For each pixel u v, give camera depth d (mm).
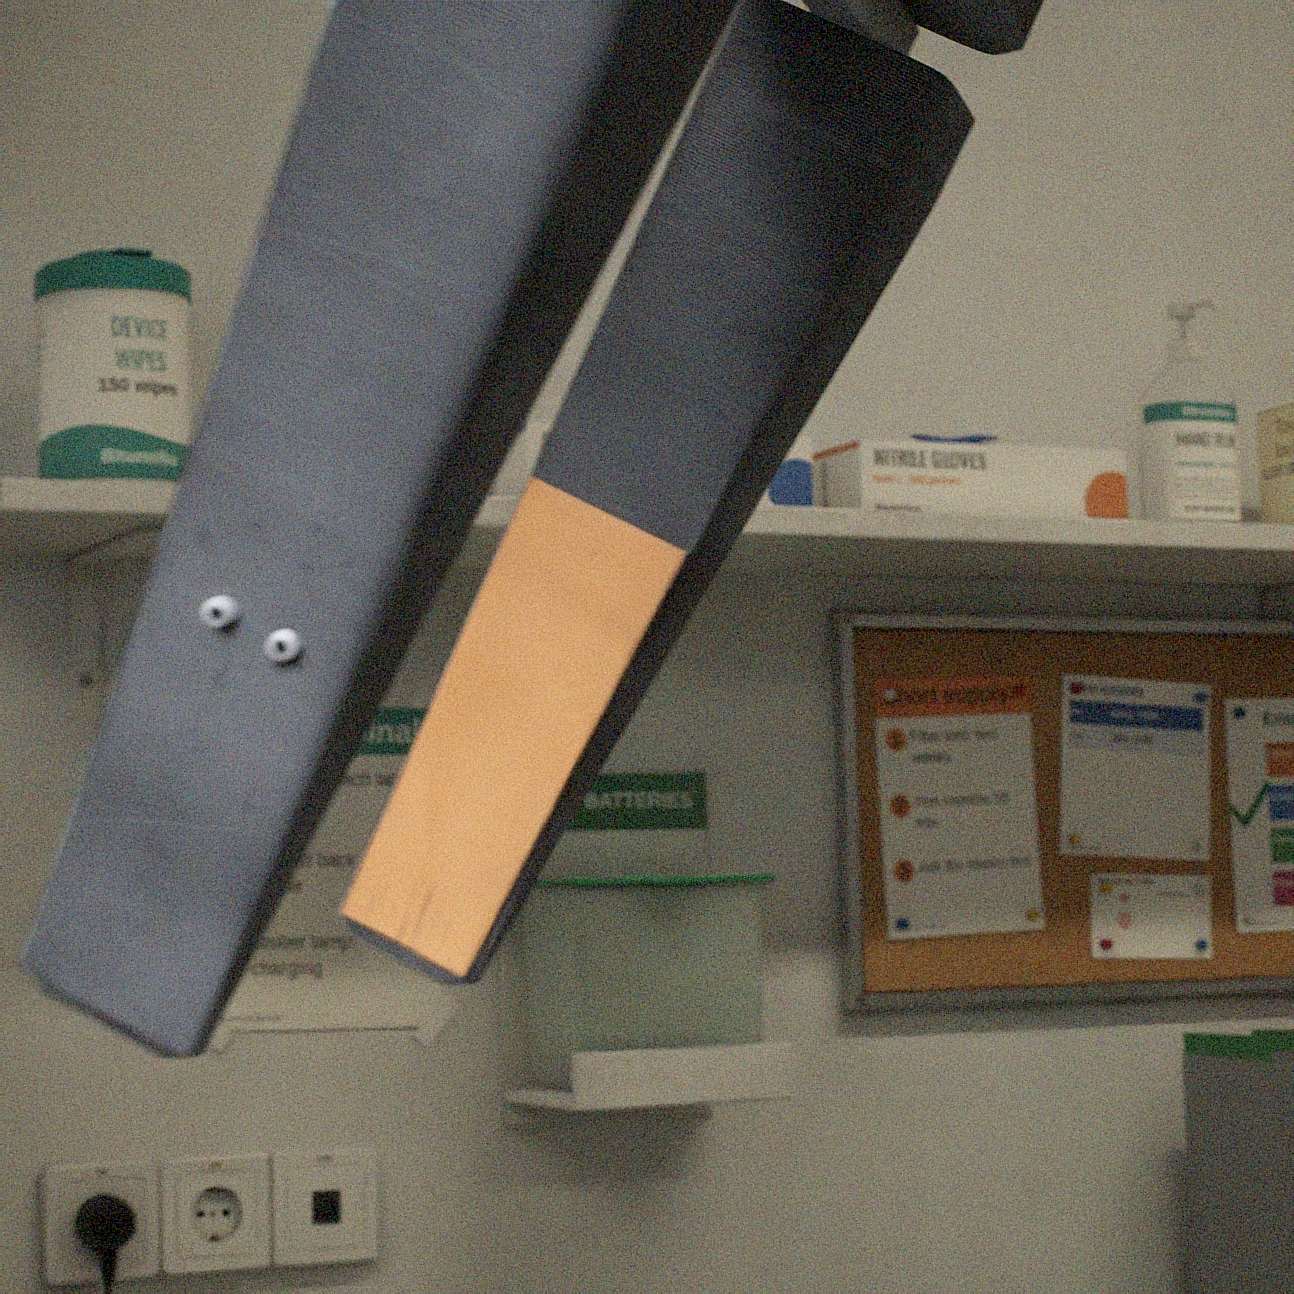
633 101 260
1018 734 2623
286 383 265
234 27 2389
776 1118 2515
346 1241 2337
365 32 256
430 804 369
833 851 2557
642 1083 2315
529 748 367
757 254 363
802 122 363
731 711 2526
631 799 2474
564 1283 2424
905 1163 2562
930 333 2636
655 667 374
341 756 277
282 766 273
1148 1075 2672
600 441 367
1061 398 2688
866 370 2606
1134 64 2749
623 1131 2456
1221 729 2714
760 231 363
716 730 2519
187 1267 2283
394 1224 2368
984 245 2666
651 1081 2319
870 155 361
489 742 368
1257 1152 2167
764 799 2533
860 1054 2552
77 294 2155
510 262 257
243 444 268
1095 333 2709
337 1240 2334
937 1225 2571
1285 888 2729
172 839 278
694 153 365
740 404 363
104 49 2343
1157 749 2683
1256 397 2778
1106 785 2657
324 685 270
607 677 365
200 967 279
